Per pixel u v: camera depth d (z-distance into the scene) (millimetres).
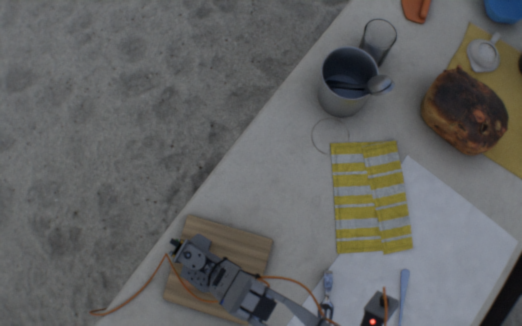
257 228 822
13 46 1748
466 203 829
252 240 802
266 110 877
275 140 862
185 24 1753
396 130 866
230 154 856
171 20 1759
